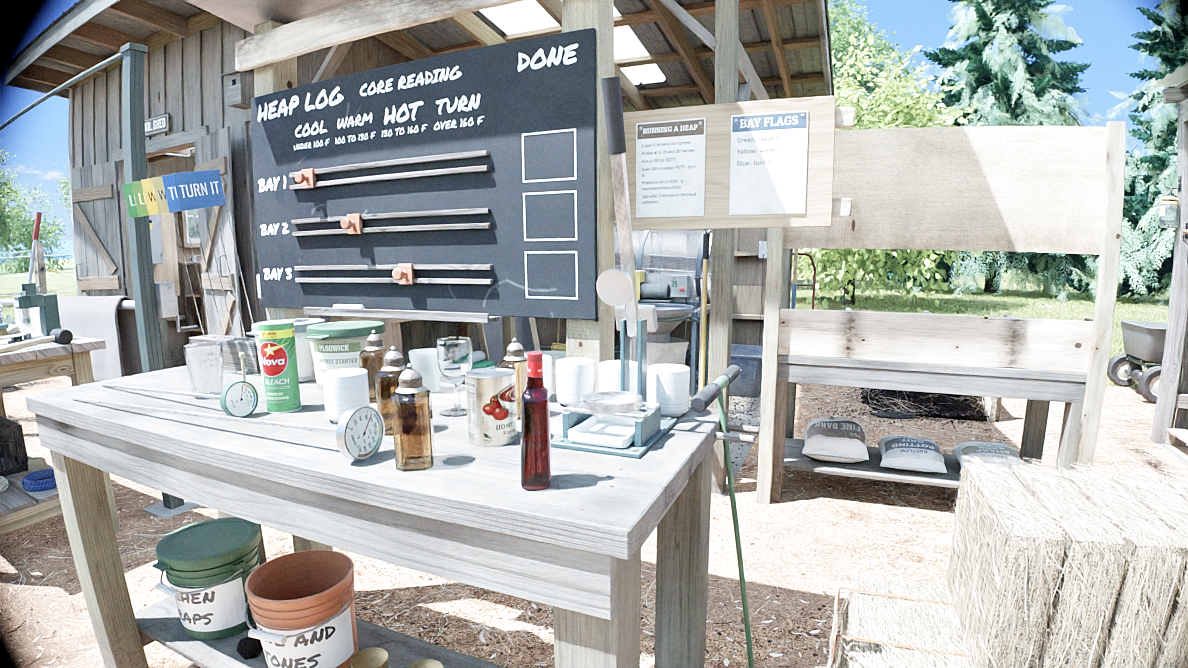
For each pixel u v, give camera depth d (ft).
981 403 13.642
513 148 4.245
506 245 4.397
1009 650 3.191
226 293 12.386
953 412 13.685
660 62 14.936
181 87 12.668
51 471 7.310
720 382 3.445
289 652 3.985
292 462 2.746
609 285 3.025
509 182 4.302
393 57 13.849
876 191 7.803
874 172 7.772
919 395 14.323
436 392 4.233
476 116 4.319
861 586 4.639
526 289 4.392
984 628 3.347
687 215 4.136
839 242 8.093
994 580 3.279
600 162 4.084
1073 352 7.166
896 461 8.779
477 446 3.007
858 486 9.597
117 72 13.703
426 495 2.416
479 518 2.328
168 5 11.941
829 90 14.901
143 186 4.343
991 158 7.190
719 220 4.067
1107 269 6.758
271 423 3.013
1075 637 3.022
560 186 4.153
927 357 7.891
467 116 4.348
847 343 8.271
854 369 8.288
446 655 4.519
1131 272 48.575
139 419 3.430
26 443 11.165
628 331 3.332
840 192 7.981
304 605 3.952
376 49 13.303
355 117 4.754
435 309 4.744
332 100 4.822
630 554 2.108
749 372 15.655
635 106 16.918
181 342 19.252
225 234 12.050
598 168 4.082
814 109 3.716
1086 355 7.111
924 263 37.567
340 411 3.369
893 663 3.635
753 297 18.152
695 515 3.621
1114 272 6.730
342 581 4.185
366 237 4.901
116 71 13.719
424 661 3.826
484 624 5.966
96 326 8.431
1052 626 3.138
